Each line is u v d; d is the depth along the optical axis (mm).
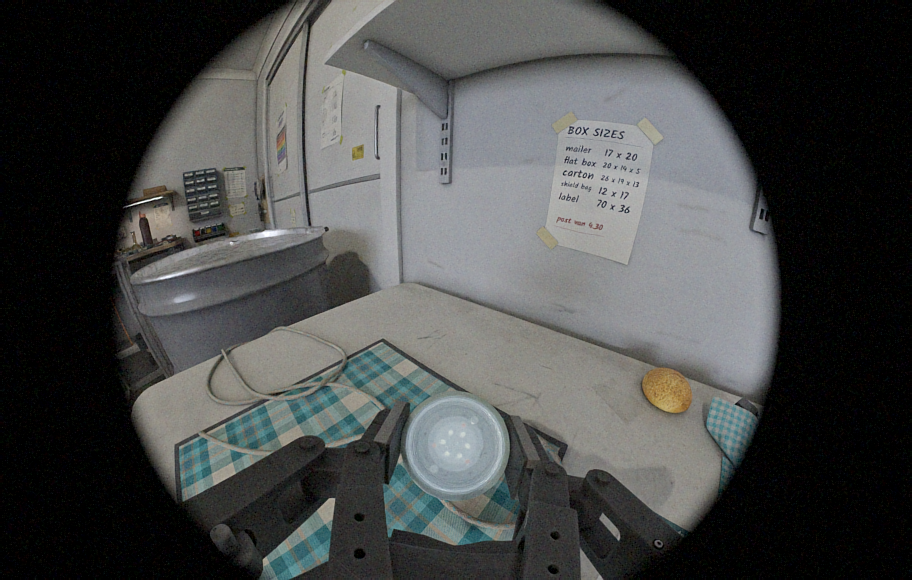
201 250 577
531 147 318
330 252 1055
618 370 266
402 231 580
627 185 248
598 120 237
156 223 1005
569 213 319
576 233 323
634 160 228
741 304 175
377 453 64
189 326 312
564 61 222
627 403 212
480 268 466
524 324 386
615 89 201
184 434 132
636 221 258
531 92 277
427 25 181
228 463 125
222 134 1219
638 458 148
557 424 199
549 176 319
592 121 243
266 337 315
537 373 272
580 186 293
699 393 200
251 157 1528
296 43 684
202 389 193
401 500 132
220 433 148
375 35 193
